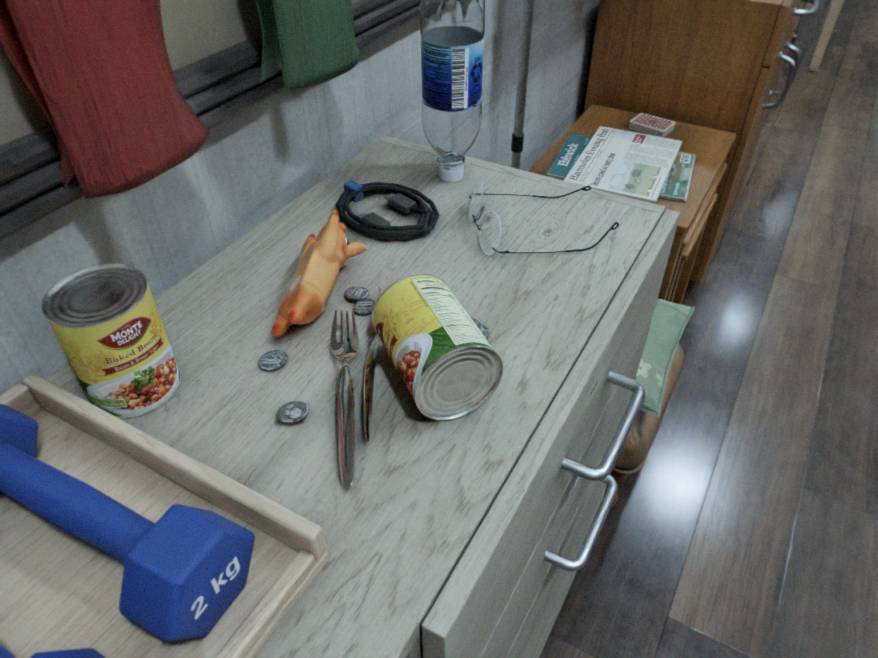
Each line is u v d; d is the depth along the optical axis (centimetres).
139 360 52.4
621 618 123.6
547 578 81.3
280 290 67.9
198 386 57.8
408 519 47.8
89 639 40.3
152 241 67.7
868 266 205.8
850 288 197.6
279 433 53.9
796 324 185.5
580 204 80.3
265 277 69.6
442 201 81.0
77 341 49.4
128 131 49.7
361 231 74.8
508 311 65.3
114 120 48.6
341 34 67.3
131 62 48.3
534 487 52.2
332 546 46.3
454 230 76.1
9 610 41.7
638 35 158.3
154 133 51.8
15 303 56.9
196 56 65.0
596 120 163.8
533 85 145.5
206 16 64.5
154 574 36.4
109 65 46.8
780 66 184.2
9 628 40.9
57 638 40.4
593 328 63.4
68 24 43.6
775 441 154.6
